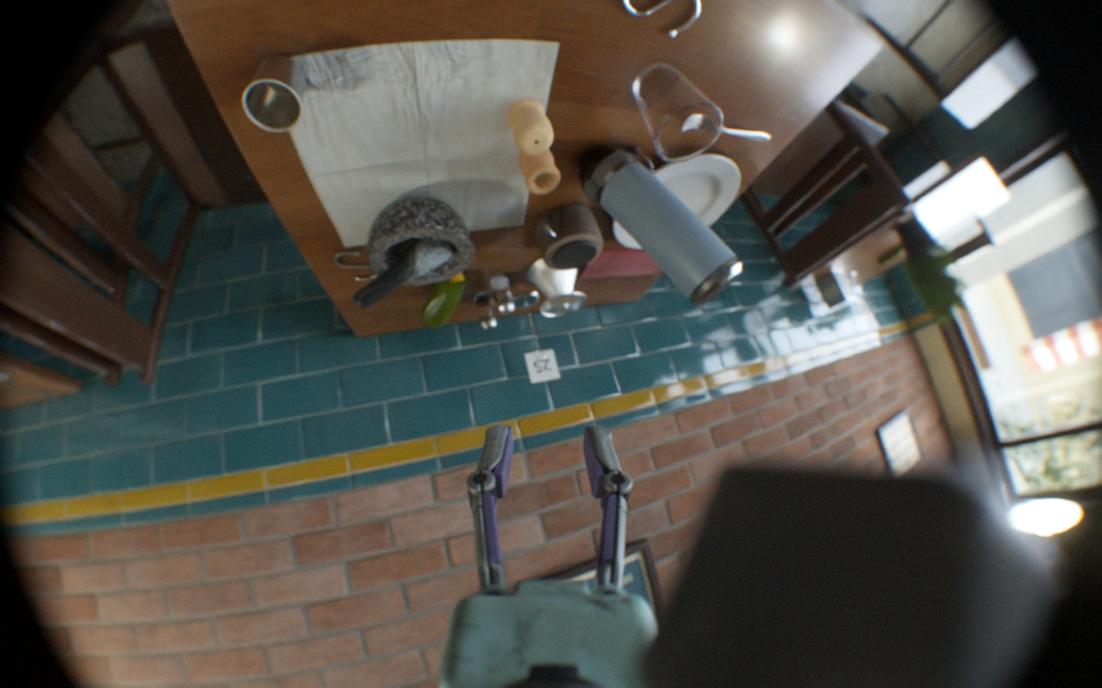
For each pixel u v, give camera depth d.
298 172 0.325
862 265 1.204
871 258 1.140
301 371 0.712
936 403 1.453
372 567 0.632
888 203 0.559
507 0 0.225
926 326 1.503
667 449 0.897
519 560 0.717
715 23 0.268
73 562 0.411
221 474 0.595
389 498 0.686
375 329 0.749
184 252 0.509
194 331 0.659
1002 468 1.171
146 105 0.322
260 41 0.188
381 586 0.627
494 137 0.369
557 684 0.059
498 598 0.080
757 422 1.009
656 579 0.756
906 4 0.661
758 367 1.083
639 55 0.300
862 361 1.300
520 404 0.829
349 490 0.671
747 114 0.398
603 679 0.062
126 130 0.565
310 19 0.190
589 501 0.799
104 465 0.501
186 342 0.645
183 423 0.595
